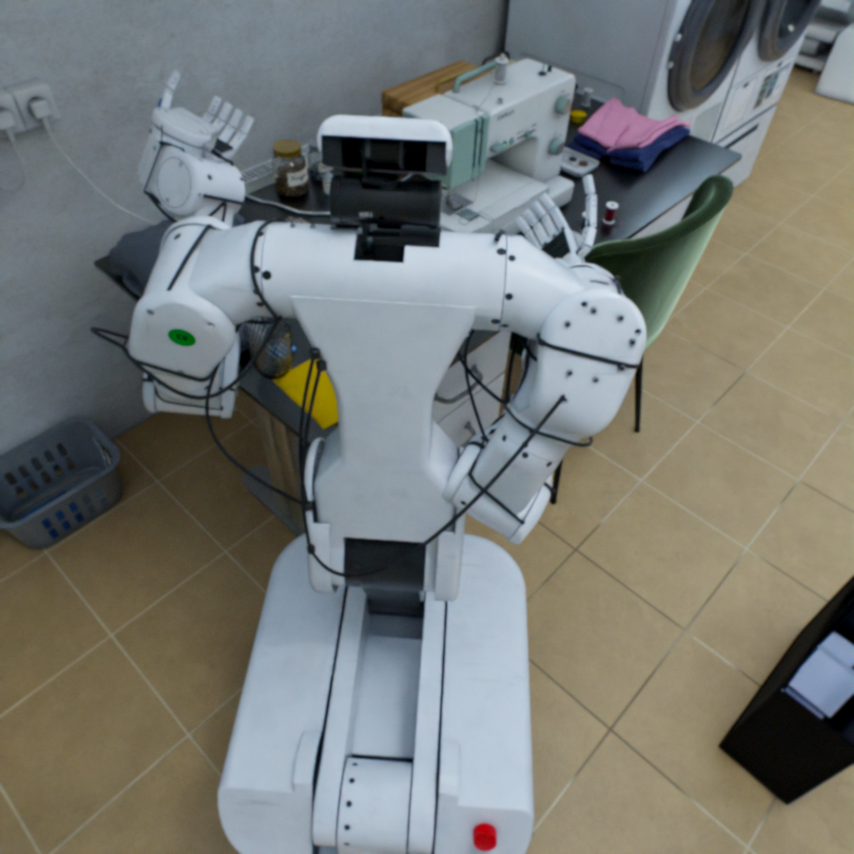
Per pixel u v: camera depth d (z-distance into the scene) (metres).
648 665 1.652
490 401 1.706
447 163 0.678
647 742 1.533
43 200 1.572
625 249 1.347
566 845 1.396
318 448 0.989
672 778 1.485
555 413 0.743
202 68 1.679
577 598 1.767
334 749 1.153
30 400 1.819
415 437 0.831
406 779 1.128
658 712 1.578
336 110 2.047
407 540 0.957
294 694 1.210
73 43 1.447
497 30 2.370
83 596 1.740
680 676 1.636
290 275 0.704
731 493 2.005
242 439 2.100
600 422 0.741
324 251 0.702
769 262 2.796
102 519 1.895
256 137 1.895
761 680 1.634
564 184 1.634
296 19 1.793
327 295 0.712
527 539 1.883
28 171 1.516
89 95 1.524
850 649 1.577
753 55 2.500
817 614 1.638
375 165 0.683
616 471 2.050
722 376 2.336
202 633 1.681
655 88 2.089
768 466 2.076
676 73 2.094
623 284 1.417
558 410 0.739
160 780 1.459
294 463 1.658
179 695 1.580
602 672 1.638
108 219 1.710
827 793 1.472
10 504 1.880
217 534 1.871
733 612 1.750
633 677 1.632
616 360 0.706
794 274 2.744
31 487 1.962
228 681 1.604
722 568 1.836
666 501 1.980
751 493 2.006
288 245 0.704
